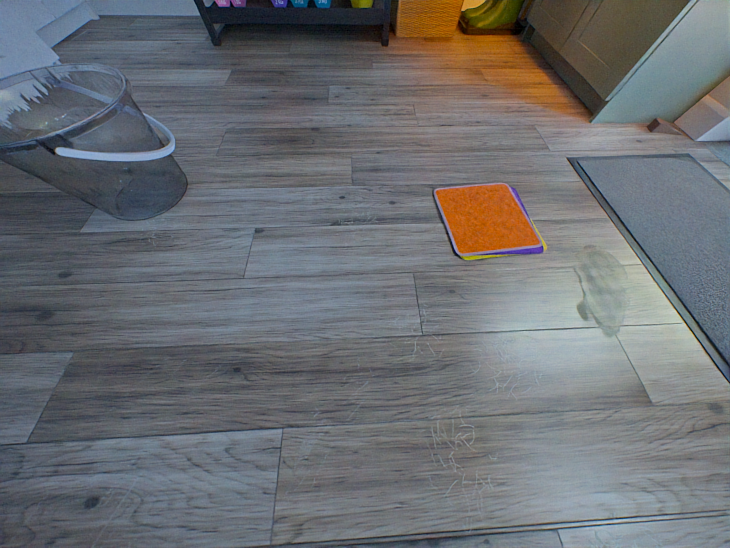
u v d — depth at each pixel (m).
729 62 0.732
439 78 1.043
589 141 0.840
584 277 0.575
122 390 0.442
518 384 0.459
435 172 0.748
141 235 0.612
